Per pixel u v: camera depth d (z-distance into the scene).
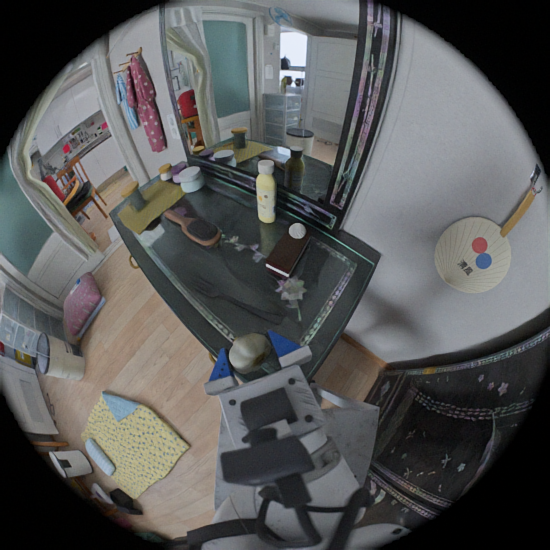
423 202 0.246
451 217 0.214
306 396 0.122
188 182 0.488
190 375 0.865
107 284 1.131
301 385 0.129
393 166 0.243
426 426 0.266
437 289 0.338
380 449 0.350
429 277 0.340
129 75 0.234
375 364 0.885
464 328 0.312
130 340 0.933
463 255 0.217
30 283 0.512
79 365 0.717
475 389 0.182
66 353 0.626
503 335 0.176
